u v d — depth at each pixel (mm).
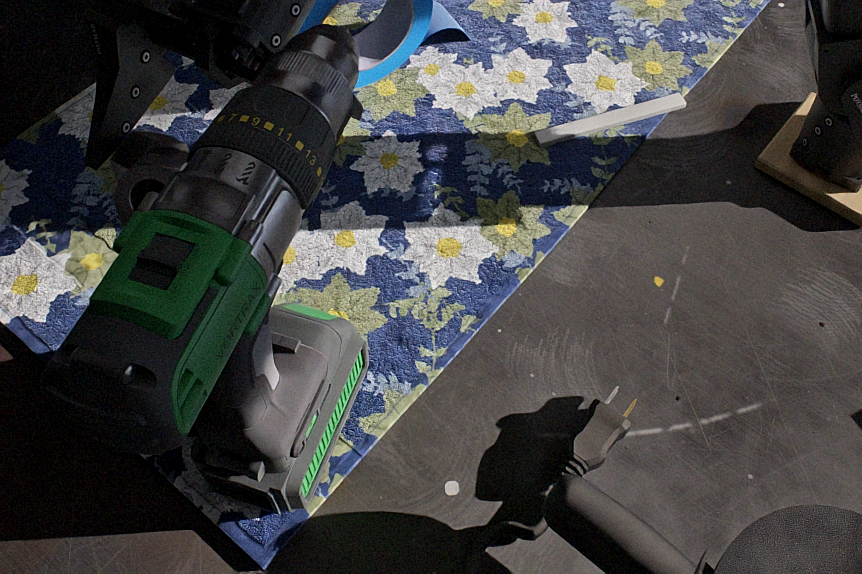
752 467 531
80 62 724
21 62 723
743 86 720
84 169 652
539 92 707
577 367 568
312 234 621
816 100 630
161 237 349
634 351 576
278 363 483
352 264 607
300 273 602
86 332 326
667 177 662
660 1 774
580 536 463
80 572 489
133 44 515
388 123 684
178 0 499
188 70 715
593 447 521
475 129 682
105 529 503
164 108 690
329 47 431
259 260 365
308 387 479
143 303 328
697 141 684
